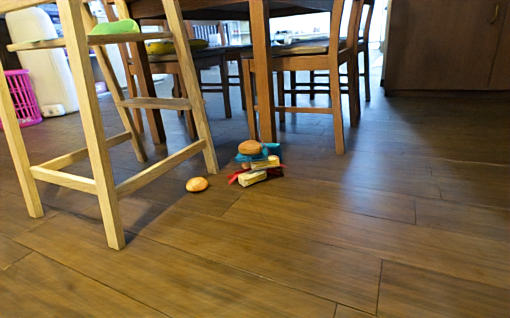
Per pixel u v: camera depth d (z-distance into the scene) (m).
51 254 0.729
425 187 0.879
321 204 0.839
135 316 0.541
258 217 0.805
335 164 1.081
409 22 1.764
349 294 0.548
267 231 0.744
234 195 0.928
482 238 0.657
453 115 1.516
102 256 0.706
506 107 1.571
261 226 0.765
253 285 0.586
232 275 0.615
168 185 1.032
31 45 0.727
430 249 0.639
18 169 0.855
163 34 0.814
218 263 0.652
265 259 0.651
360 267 0.607
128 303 0.570
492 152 1.067
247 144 0.941
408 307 0.513
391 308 0.514
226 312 0.533
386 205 0.808
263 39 0.994
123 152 1.399
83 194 1.021
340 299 0.539
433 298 0.526
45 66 2.205
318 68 1.073
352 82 1.395
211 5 1.050
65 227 0.837
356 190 0.896
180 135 1.581
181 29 0.833
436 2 1.667
